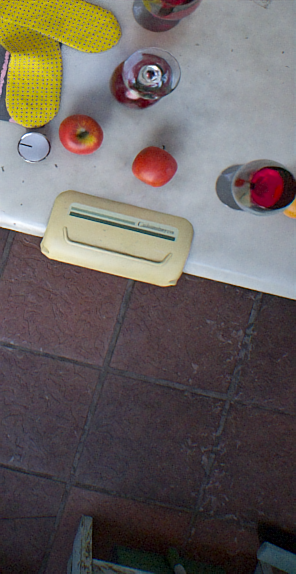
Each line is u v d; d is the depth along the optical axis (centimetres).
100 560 246.2
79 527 245.7
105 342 253.8
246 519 247.6
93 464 249.6
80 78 172.6
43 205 169.8
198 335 254.1
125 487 248.8
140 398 251.9
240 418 251.2
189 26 173.9
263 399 251.8
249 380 252.5
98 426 250.9
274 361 253.2
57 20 172.8
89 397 251.9
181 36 173.7
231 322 254.6
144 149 166.5
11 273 256.3
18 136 171.3
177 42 173.5
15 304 255.2
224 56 173.2
